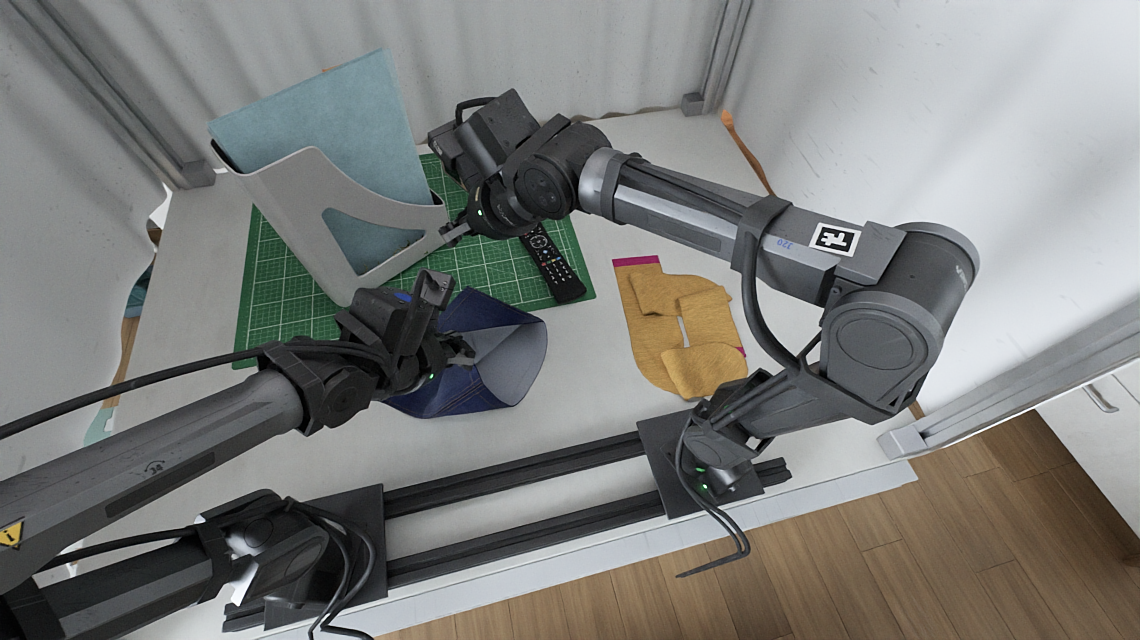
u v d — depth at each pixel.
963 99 0.594
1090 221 0.476
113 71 0.806
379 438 0.695
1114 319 0.436
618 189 0.365
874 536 1.350
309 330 0.783
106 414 1.475
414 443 0.692
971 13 0.560
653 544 0.632
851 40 0.722
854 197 0.798
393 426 0.705
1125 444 1.231
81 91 0.763
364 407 0.449
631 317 0.811
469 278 0.846
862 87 0.717
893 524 1.368
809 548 1.330
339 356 0.427
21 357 0.608
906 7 0.624
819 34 0.790
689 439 0.535
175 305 0.806
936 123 0.634
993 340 0.607
